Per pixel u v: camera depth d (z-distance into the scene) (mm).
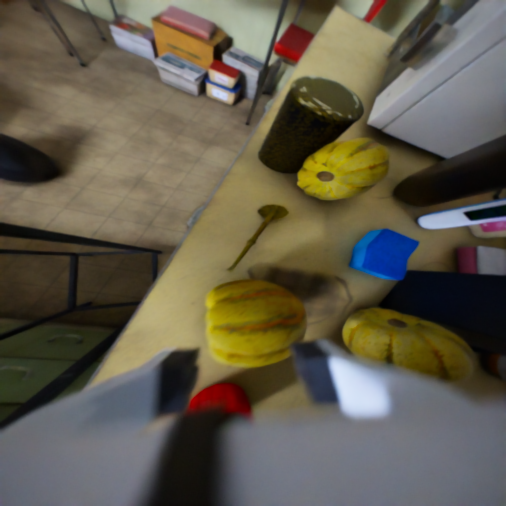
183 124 1203
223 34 1123
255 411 165
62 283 855
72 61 1100
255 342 92
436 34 184
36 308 812
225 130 1278
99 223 950
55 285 847
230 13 1081
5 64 999
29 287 822
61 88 1049
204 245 186
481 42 167
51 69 1058
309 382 50
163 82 1233
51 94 1027
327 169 177
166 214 1048
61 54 1092
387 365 139
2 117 940
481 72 188
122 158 1052
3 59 1002
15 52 1026
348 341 172
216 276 182
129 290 919
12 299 798
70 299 747
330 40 321
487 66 183
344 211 244
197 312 170
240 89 1336
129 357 150
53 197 921
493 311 149
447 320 163
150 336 157
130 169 1051
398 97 228
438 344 132
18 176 816
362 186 174
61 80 1059
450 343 132
